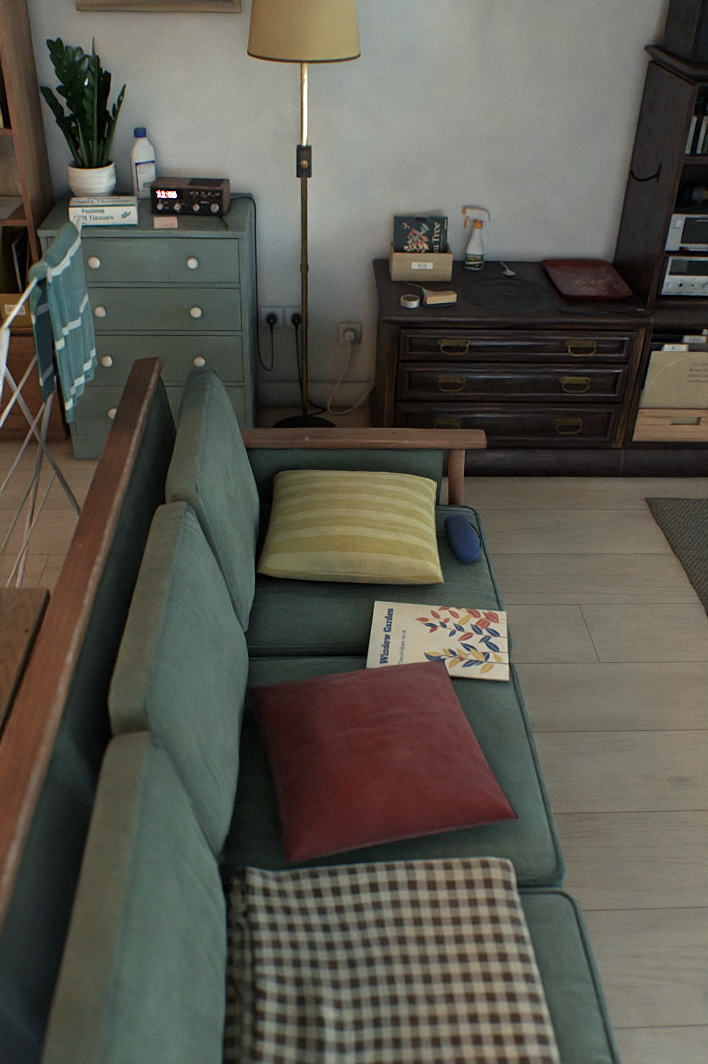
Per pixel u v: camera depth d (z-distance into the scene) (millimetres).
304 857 1470
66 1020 928
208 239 2900
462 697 1833
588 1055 1276
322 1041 1252
